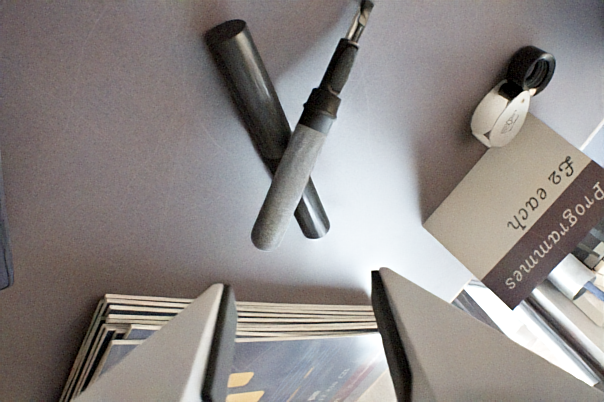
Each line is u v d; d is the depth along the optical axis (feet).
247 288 0.810
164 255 0.666
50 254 0.566
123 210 0.582
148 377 0.219
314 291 0.920
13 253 0.538
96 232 0.582
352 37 0.551
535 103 0.891
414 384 0.226
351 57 0.548
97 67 0.455
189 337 0.254
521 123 0.812
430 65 0.684
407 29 0.620
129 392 0.207
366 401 2.593
